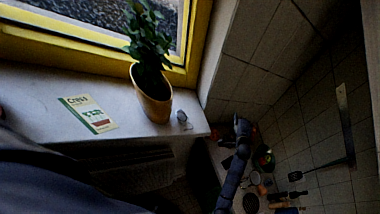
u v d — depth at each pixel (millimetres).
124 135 374
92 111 335
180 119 453
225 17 304
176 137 479
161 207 1042
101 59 320
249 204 779
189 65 421
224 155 700
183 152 854
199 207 1508
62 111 305
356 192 622
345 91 506
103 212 111
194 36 355
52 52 278
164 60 277
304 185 815
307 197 836
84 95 328
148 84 340
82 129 324
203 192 1405
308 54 490
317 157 688
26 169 83
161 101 341
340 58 481
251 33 336
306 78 582
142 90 336
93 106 337
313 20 373
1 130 89
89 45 302
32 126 278
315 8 344
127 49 266
